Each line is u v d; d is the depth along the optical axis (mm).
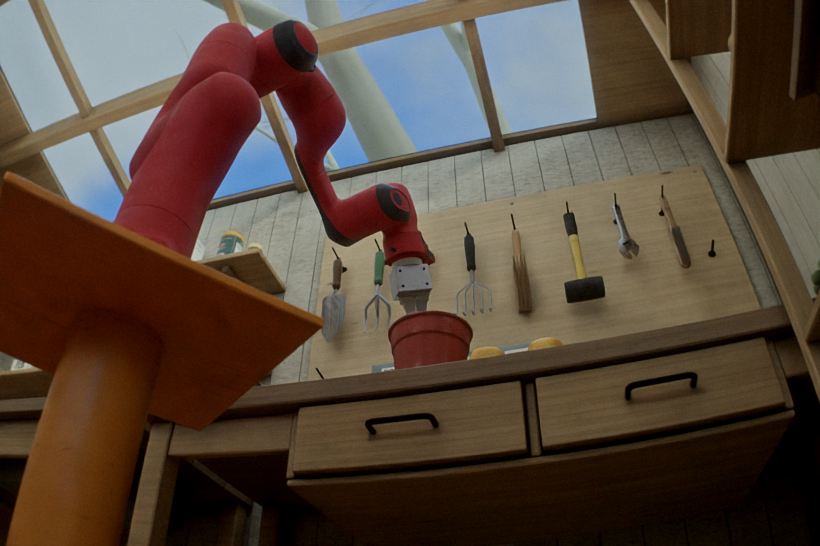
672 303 1518
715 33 1127
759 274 1500
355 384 991
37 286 571
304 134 1216
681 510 1082
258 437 1016
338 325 1718
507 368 932
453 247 1857
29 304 596
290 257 2051
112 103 2086
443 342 1109
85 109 2086
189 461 1269
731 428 795
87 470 490
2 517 1406
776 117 884
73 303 592
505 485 926
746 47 793
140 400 576
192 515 1517
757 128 905
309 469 926
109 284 565
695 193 1723
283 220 2183
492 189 1986
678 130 1926
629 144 1947
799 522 1080
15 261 541
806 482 1128
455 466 892
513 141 2113
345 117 1234
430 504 997
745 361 828
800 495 1116
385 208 1277
